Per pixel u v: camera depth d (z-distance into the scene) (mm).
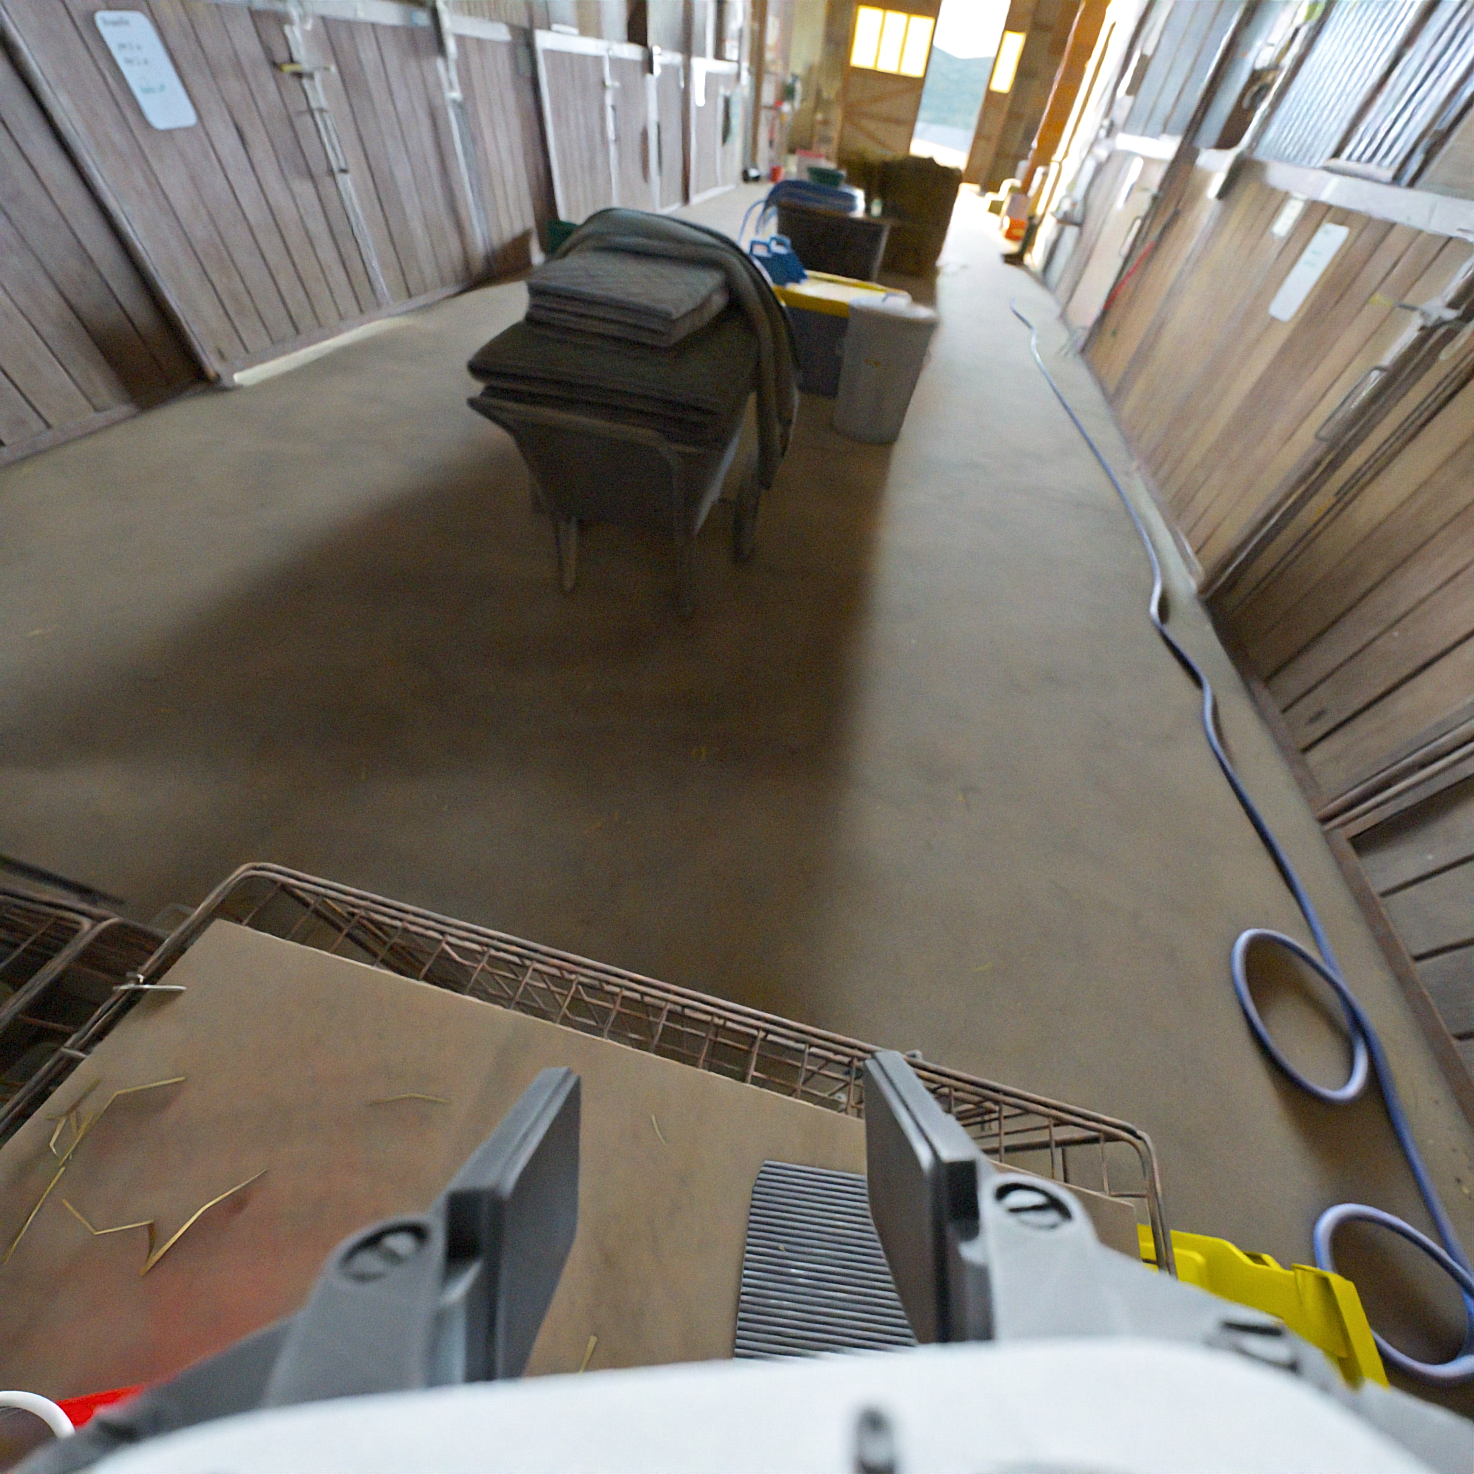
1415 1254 1023
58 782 1301
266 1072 365
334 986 401
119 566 1783
